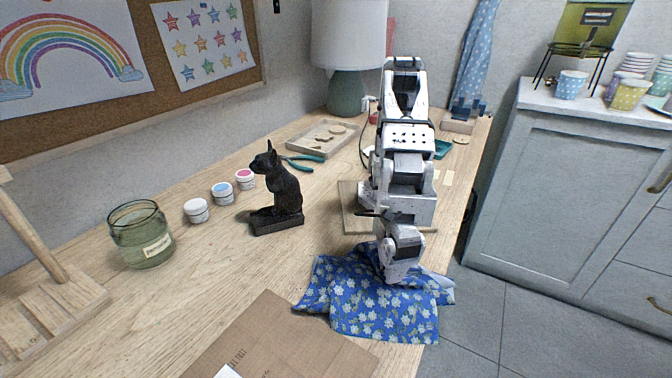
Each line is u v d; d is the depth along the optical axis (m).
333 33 0.778
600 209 0.985
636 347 1.079
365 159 0.711
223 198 0.541
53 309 0.353
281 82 0.849
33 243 0.339
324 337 0.340
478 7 1.166
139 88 0.502
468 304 1.225
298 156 0.704
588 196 0.984
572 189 0.998
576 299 1.206
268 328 0.348
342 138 0.801
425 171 0.291
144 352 0.328
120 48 0.468
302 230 0.498
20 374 0.309
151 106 0.537
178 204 0.557
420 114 0.326
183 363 0.319
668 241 0.927
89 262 0.437
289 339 0.338
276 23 0.765
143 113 0.528
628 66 0.978
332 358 0.320
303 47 0.892
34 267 0.429
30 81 0.388
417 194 0.316
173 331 0.349
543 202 1.065
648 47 1.019
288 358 0.320
